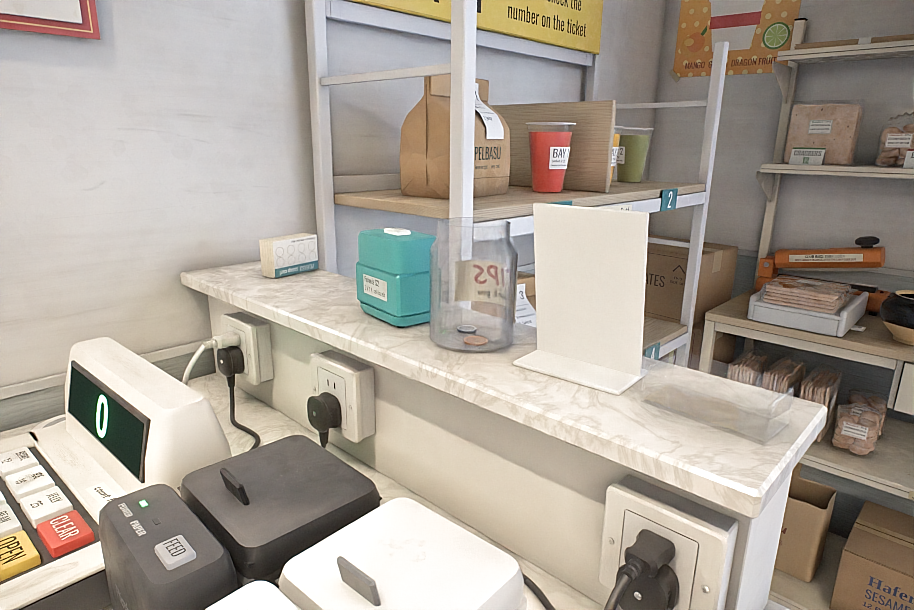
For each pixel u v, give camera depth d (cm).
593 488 46.9
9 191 72.9
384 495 63.5
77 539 48.7
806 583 157.6
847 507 175.2
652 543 39.1
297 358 76.0
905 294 133.5
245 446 73.2
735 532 38.7
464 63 74.5
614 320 50.0
